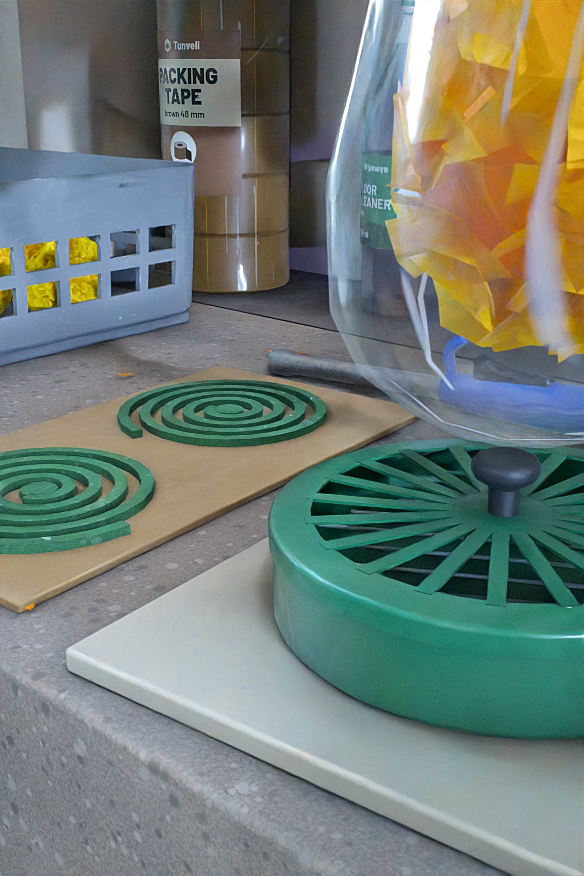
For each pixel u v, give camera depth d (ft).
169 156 2.872
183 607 1.173
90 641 1.103
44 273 2.205
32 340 2.226
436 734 0.951
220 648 1.091
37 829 1.158
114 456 1.634
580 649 0.894
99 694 1.063
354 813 0.895
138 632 1.121
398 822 0.879
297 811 0.897
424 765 0.909
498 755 0.922
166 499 1.507
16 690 1.111
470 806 0.859
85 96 3.272
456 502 1.143
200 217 2.863
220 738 0.982
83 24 3.209
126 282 2.739
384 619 0.933
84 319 2.317
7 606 1.226
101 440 1.742
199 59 2.725
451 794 0.873
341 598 0.961
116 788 1.023
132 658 1.072
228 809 0.909
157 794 0.976
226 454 1.681
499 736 0.935
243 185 2.833
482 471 1.083
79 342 2.351
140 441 1.738
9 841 1.213
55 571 1.292
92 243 2.565
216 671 1.049
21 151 2.912
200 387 1.984
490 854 0.828
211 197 2.837
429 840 0.864
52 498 1.478
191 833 0.953
